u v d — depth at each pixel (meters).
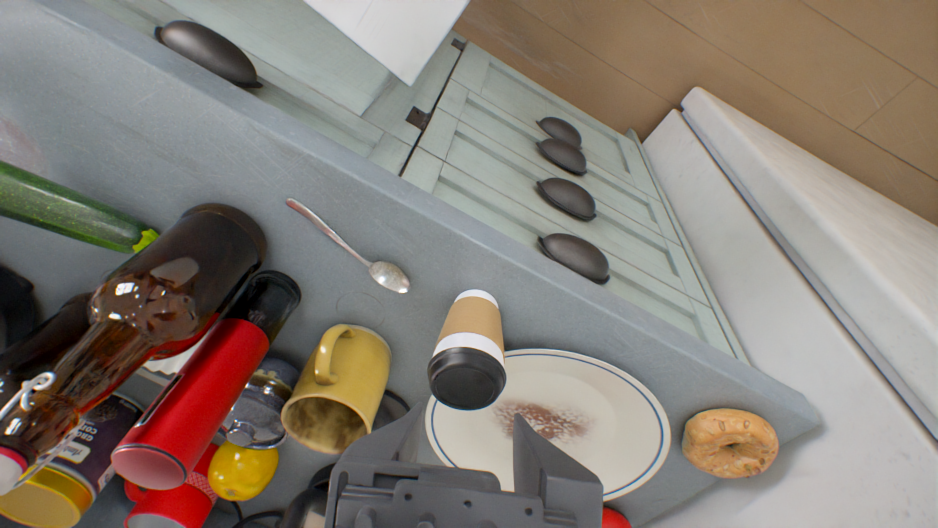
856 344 0.573
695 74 1.219
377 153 0.560
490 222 0.592
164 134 0.440
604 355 0.518
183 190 0.469
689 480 0.606
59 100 0.435
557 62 1.237
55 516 0.585
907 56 1.160
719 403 0.533
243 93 0.445
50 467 0.567
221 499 0.761
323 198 0.455
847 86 1.203
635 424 0.548
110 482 0.737
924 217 1.350
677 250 0.811
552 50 1.224
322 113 0.568
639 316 0.510
